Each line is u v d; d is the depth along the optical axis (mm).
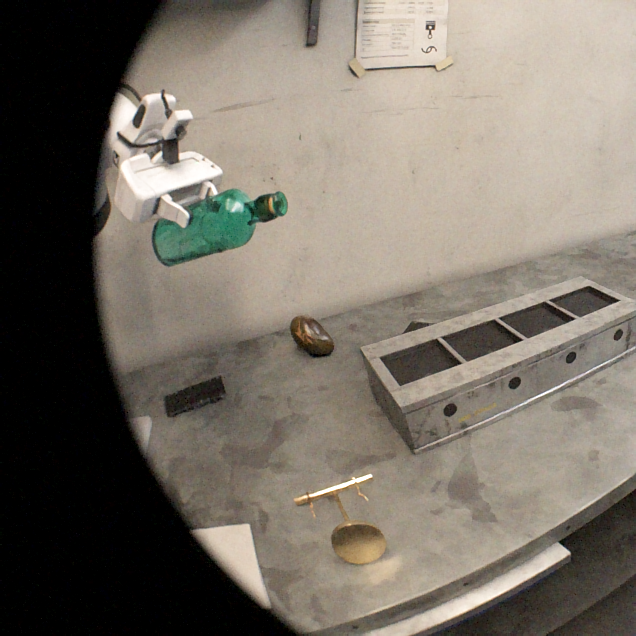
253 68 622
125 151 287
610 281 1118
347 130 811
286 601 249
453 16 888
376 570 337
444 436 556
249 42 595
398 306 946
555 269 1182
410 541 389
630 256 1286
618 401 675
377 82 823
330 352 744
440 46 890
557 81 1143
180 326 614
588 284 871
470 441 572
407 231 975
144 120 296
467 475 509
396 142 897
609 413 647
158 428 410
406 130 905
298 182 765
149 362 552
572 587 818
